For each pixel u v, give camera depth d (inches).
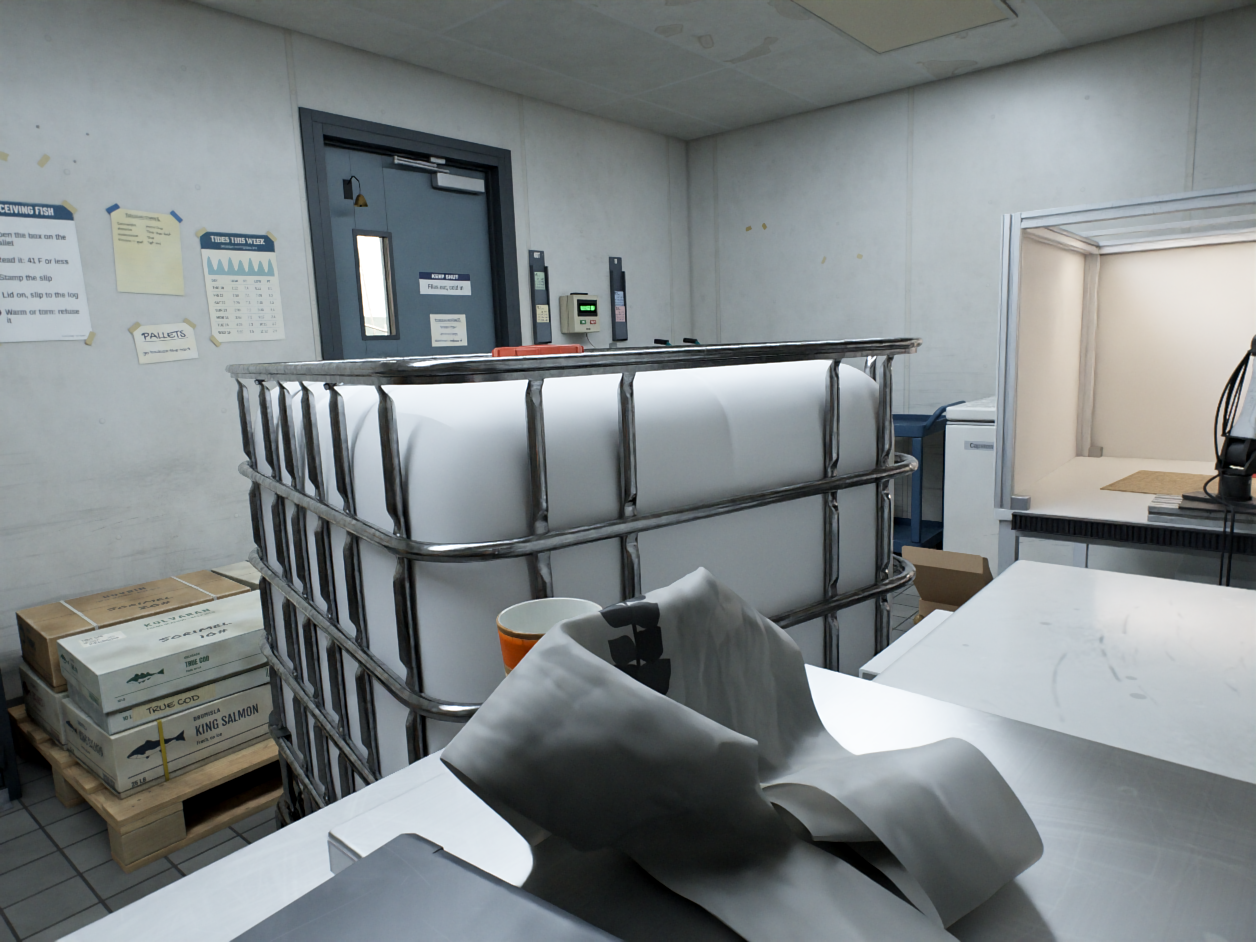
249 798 85.47
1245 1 126.91
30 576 102.10
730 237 195.89
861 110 170.80
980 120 156.12
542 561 40.75
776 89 161.92
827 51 141.50
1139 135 140.08
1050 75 147.45
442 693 42.08
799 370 55.29
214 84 114.73
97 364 106.10
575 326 168.07
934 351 168.15
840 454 54.43
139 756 78.55
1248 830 13.58
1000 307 81.54
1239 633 35.23
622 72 148.01
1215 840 13.36
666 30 128.96
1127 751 16.25
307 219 126.65
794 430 51.74
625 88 157.33
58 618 92.83
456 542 40.17
